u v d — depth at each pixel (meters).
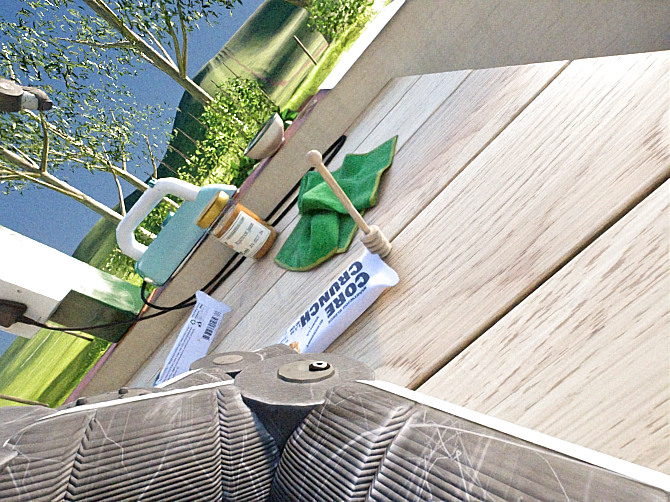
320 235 0.335
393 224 0.279
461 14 0.528
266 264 0.470
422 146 0.321
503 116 0.251
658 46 0.658
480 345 0.159
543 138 0.206
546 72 0.242
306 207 0.362
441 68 0.563
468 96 0.310
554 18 0.572
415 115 0.377
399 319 0.210
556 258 0.155
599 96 0.192
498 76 0.290
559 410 0.121
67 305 0.608
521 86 0.256
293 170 0.586
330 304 0.251
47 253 0.618
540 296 0.151
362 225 0.246
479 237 0.199
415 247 0.239
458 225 0.219
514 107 0.247
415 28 0.520
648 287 0.123
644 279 0.125
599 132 0.178
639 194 0.145
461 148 0.268
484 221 0.203
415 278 0.220
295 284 0.357
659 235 0.130
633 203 0.147
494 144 0.239
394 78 0.525
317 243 0.333
